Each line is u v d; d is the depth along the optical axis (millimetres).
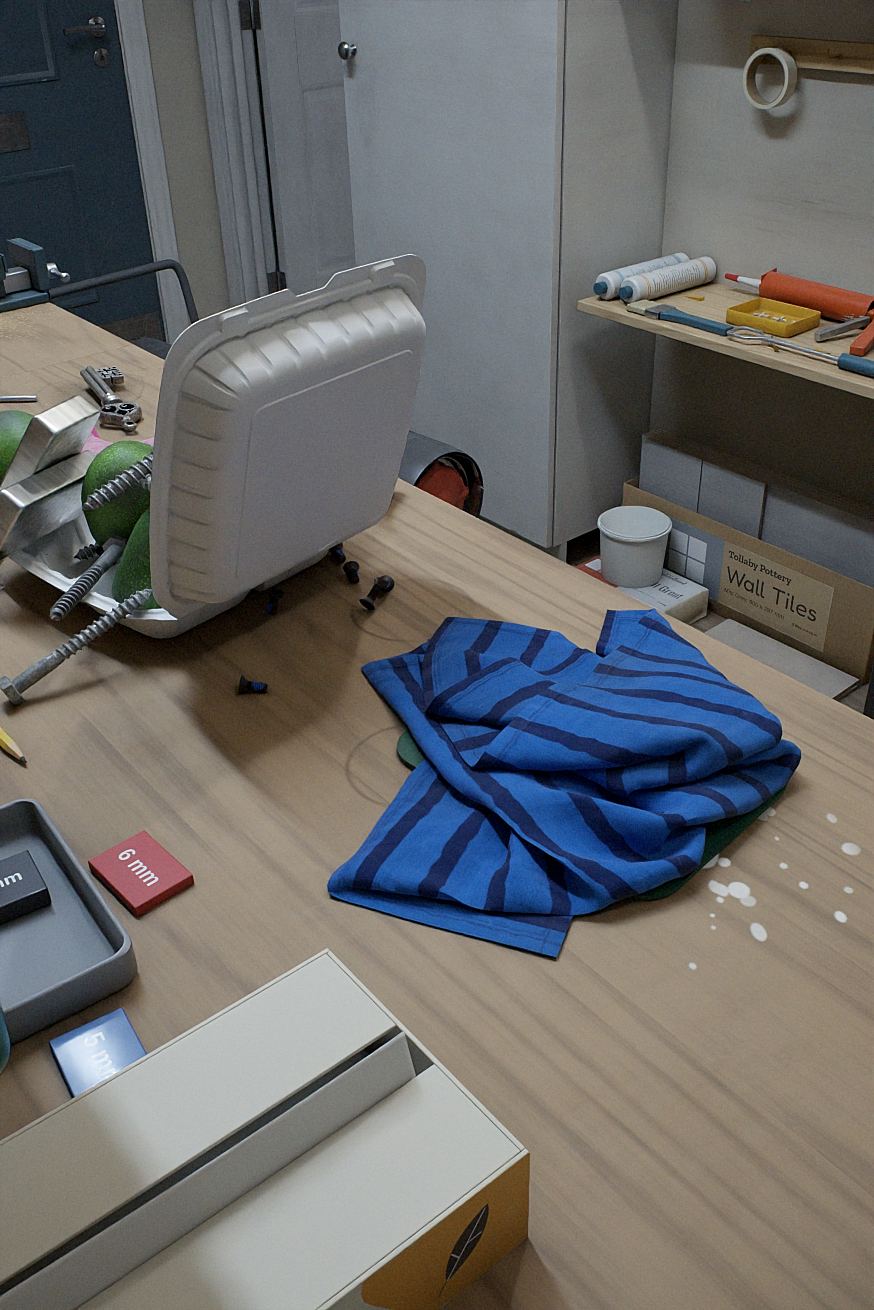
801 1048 463
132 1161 375
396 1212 358
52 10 3046
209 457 595
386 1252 347
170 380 569
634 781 571
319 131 3531
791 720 646
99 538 793
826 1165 419
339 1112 383
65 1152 379
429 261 2399
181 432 592
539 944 512
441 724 635
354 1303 342
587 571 2396
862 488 2128
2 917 528
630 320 2058
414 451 1902
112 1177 371
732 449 2336
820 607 2143
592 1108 443
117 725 663
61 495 770
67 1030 483
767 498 2197
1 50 3010
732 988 490
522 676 636
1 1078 463
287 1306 334
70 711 677
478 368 2402
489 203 2194
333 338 613
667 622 718
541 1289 385
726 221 2145
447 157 2238
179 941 523
